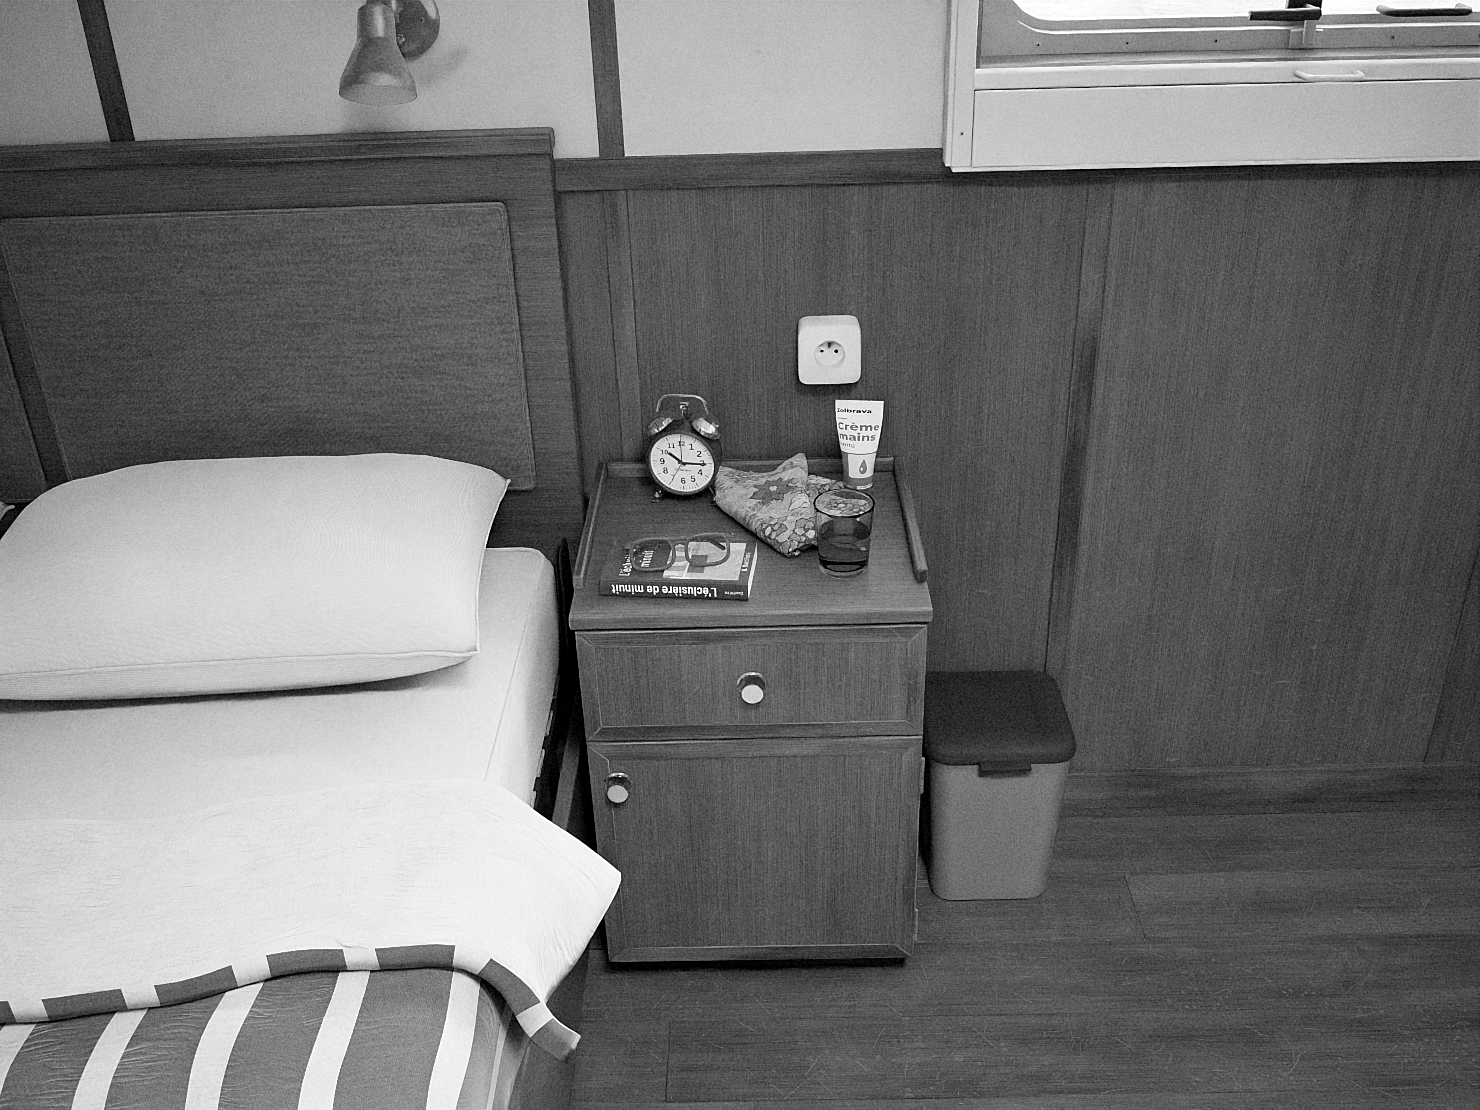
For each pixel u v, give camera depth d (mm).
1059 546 2048
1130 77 1699
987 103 1702
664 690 1709
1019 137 1722
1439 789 2253
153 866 1253
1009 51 1772
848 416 1834
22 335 1860
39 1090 1085
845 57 1722
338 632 1511
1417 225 1817
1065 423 1958
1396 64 1689
